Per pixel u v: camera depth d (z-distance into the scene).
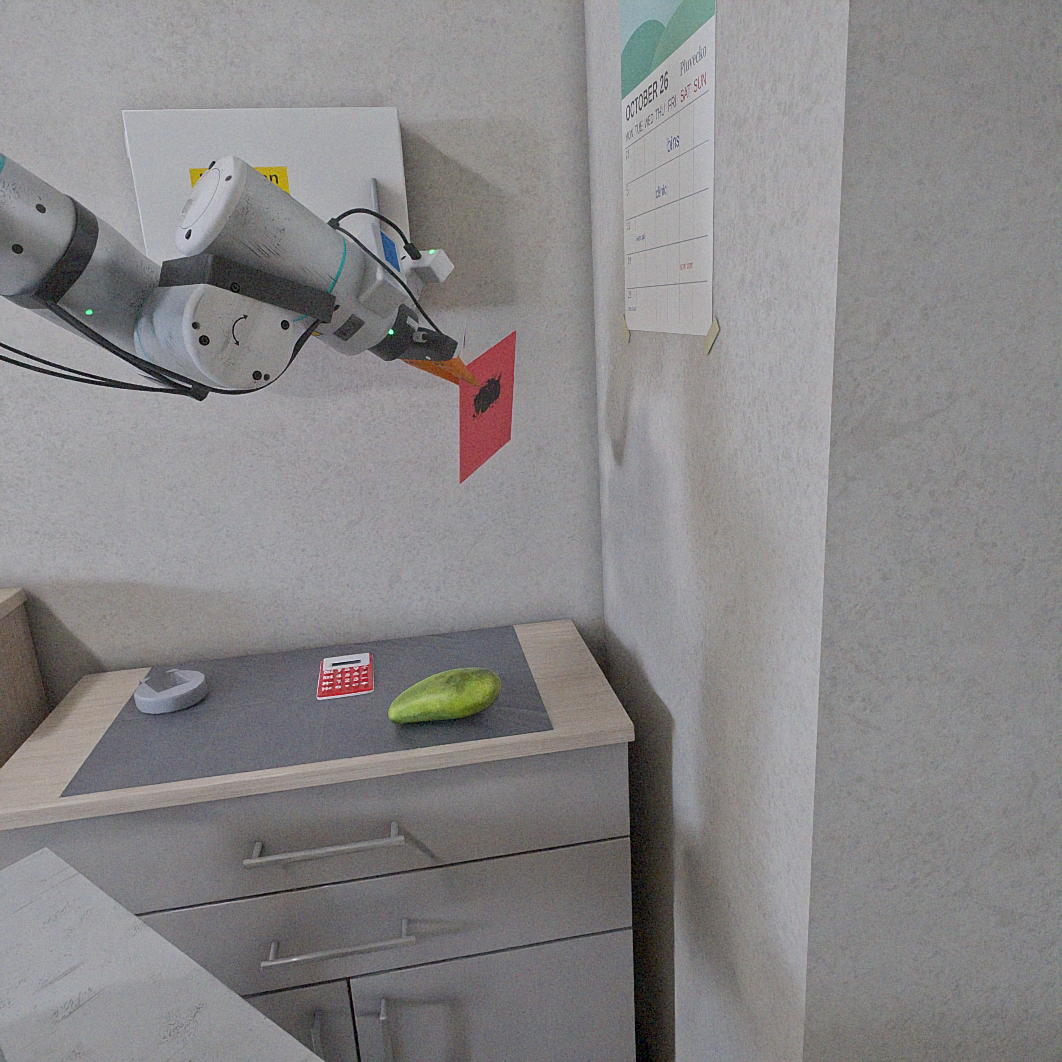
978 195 0.546
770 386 0.657
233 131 0.990
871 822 0.667
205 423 1.156
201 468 1.171
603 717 0.991
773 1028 0.782
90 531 1.166
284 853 0.907
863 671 0.628
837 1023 0.718
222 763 0.931
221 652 1.245
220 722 1.030
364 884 0.971
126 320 0.728
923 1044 0.744
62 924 0.713
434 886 0.989
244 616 1.237
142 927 0.704
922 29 0.512
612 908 1.045
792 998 0.730
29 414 1.113
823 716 0.632
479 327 1.190
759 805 0.763
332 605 1.258
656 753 1.105
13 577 1.163
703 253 0.767
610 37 1.000
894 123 0.524
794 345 0.611
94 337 0.676
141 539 1.181
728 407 0.746
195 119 0.980
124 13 1.016
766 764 0.738
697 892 0.981
